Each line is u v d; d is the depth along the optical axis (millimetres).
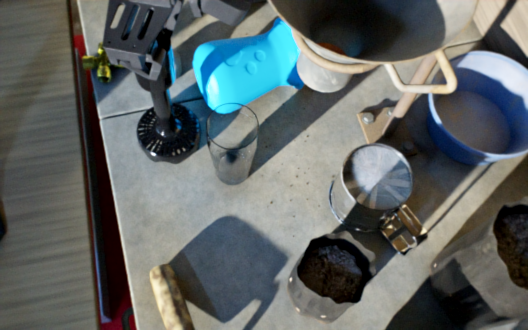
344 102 862
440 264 700
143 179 790
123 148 808
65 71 959
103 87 848
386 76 886
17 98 932
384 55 499
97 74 837
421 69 671
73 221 851
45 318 790
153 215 768
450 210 798
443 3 493
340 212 761
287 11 493
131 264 739
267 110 848
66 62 967
